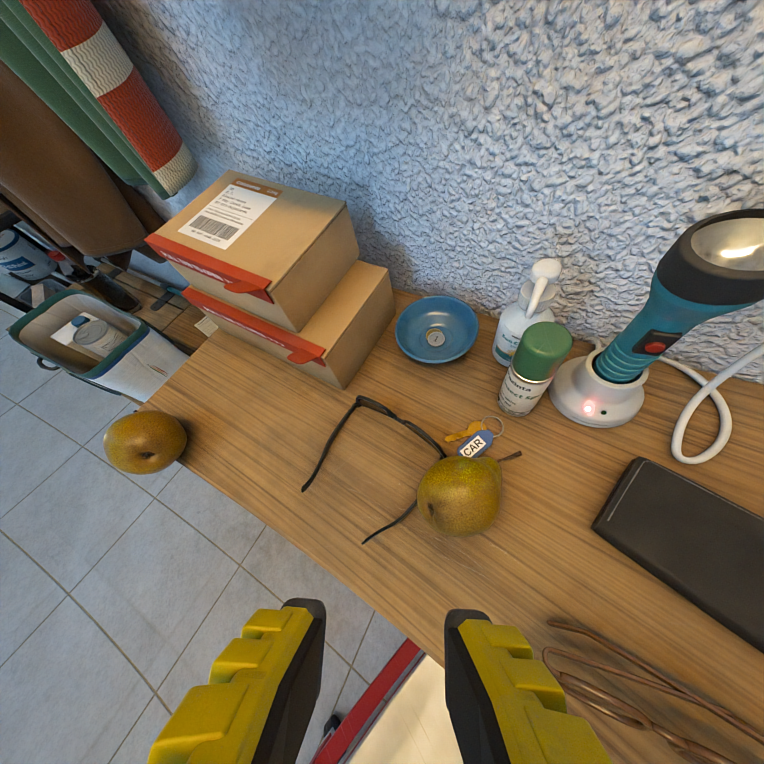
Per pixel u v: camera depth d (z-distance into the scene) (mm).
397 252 485
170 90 475
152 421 400
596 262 350
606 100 258
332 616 1053
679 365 384
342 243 406
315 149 416
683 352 394
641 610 298
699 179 270
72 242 703
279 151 450
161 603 1167
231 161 518
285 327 404
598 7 233
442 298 460
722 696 275
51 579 1278
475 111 299
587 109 266
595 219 319
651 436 360
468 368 435
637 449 355
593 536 325
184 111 491
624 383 336
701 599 285
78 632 1178
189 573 1194
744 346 361
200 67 419
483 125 303
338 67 331
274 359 501
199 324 1106
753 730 258
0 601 1276
